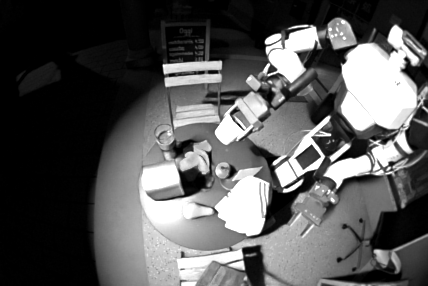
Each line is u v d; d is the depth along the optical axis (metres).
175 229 0.499
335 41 0.330
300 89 0.337
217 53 2.706
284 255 0.978
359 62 0.266
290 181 0.712
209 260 0.634
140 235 1.011
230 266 0.619
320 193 0.401
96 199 1.111
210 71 2.309
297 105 2.062
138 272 0.825
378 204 1.001
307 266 0.892
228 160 0.681
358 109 0.340
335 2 1.204
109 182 1.225
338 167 0.401
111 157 1.368
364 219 1.095
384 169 0.321
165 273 0.858
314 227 1.113
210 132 0.759
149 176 0.454
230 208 0.551
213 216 0.540
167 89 1.020
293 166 0.695
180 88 2.015
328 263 0.874
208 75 1.023
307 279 0.812
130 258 0.883
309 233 1.082
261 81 0.330
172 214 0.530
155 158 0.655
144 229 1.046
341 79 1.568
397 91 0.182
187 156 0.645
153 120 1.673
